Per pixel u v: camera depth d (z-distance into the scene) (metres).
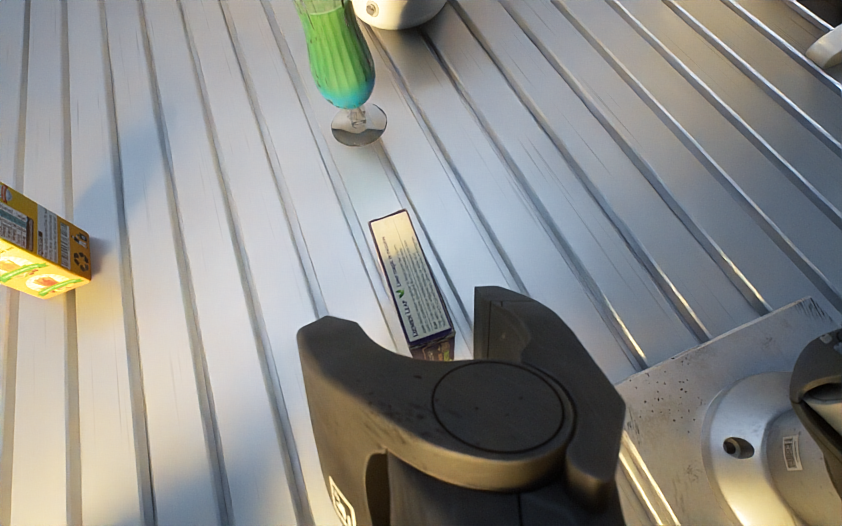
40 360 0.313
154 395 0.293
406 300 0.229
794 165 0.323
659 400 0.250
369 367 0.135
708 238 0.305
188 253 0.342
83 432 0.287
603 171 0.337
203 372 0.310
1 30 0.504
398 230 0.248
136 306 0.325
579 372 0.127
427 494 0.104
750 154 0.331
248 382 0.291
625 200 0.324
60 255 0.315
